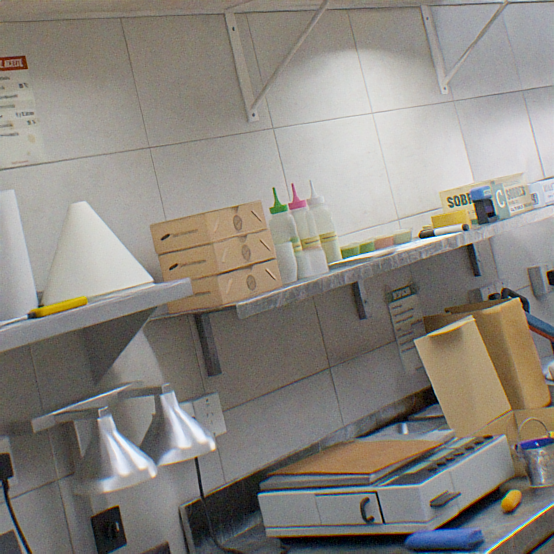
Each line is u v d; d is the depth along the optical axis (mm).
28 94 2604
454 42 3960
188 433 2374
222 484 2750
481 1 4132
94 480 2225
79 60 2740
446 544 2256
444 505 2404
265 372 2940
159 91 2904
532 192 3641
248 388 2885
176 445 2355
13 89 2577
